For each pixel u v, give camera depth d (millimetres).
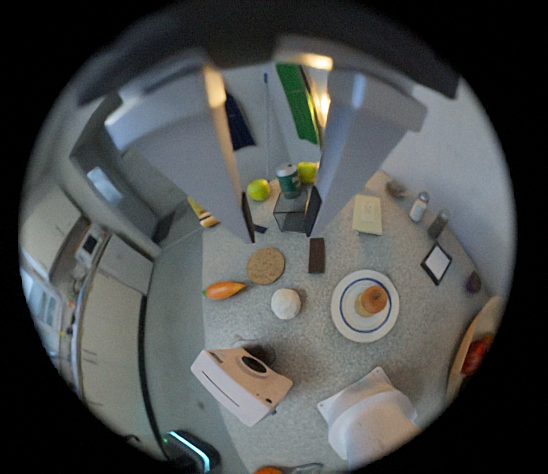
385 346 151
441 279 150
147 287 1486
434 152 166
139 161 1913
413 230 247
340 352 181
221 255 417
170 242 2004
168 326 1099
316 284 277
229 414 139
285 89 617
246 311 290
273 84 758
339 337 199
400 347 134
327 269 288
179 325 1079
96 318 584
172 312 1195
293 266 321
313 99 530
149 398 523
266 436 92
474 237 101
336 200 58
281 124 1148
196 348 899
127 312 1010
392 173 367
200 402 560
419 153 218
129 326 936
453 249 160
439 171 176
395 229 272
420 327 133
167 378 721
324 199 58
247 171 1490
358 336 178
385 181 369
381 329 167
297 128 830
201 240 1723
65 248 587
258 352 226
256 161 1435
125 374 502
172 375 743
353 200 372
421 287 174
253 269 345
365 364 147
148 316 1250
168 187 2531
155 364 829
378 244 272
